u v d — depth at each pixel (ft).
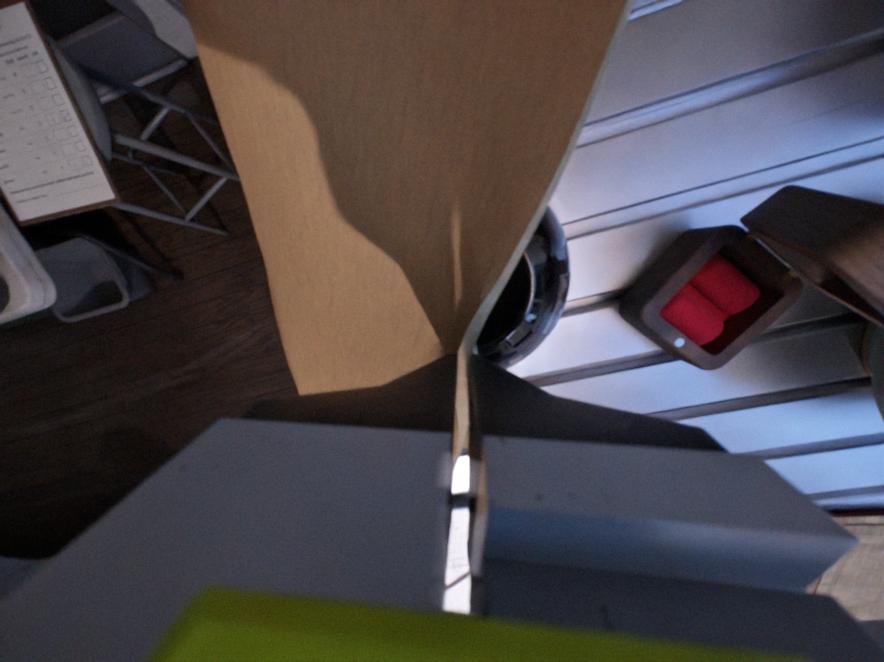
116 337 3.664
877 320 0.375
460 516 0.748
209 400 3.869
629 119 0.522
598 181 0.522
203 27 0.286
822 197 0.346
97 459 4.327
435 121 0.231
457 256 0.267
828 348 0.586
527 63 0.182
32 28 1.469
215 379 3.761
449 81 0.214
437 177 0.251
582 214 0.540
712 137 0.491
